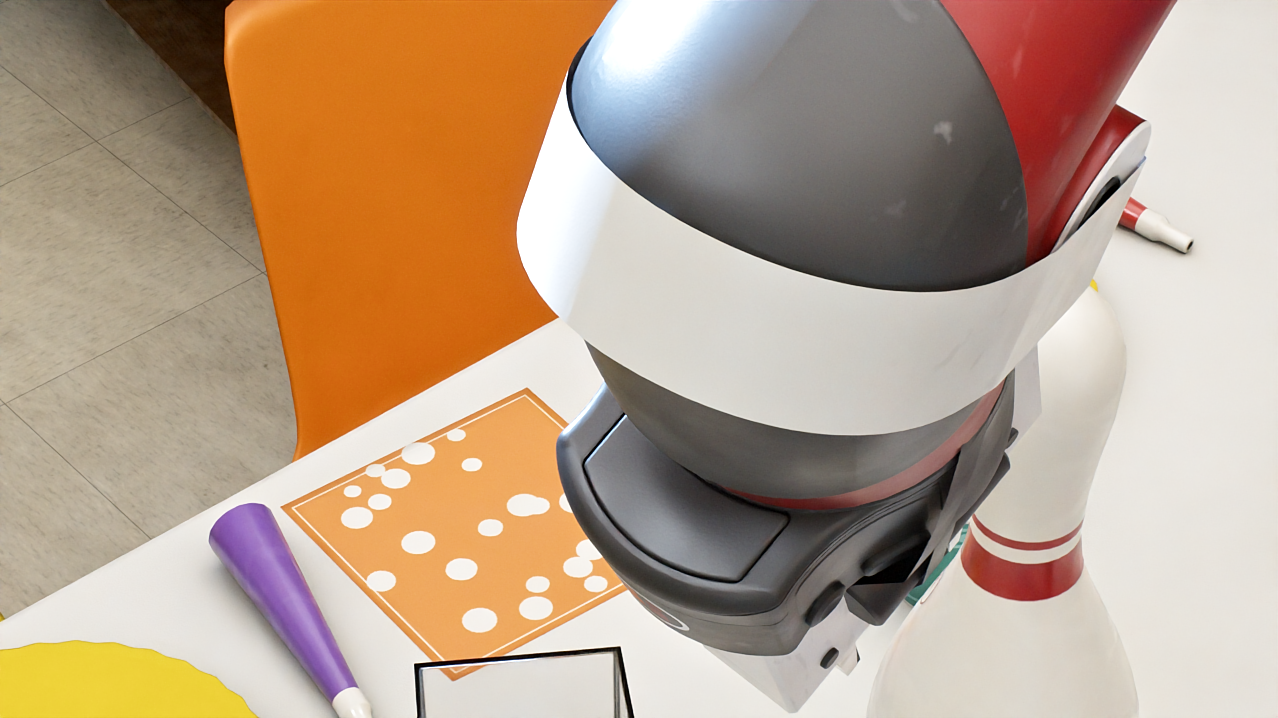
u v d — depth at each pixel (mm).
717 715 1477
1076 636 1212
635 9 544
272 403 2816
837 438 556
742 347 524
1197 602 1522
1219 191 1797
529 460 1633
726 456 575
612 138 529
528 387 1682
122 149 3153
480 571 1566
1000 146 526
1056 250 572
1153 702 1468
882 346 525
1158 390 1655
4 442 2788
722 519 626
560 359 1700
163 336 2902
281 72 1958
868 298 518
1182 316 1705
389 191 2038
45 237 3037
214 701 1477
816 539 621
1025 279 543
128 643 1535
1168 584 1533
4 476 2750
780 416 530
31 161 3143
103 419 2808
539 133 2095
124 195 3088
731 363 526
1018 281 540
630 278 528
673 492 630
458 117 2053
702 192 517
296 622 1510
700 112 520
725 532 625
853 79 518
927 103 520
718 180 516
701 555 624
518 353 1706
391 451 1644
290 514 1607
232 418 2801
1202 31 1935
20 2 3391
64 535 2683
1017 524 1177
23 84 3259
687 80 523
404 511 1605
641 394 568
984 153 524
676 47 528
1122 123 580
